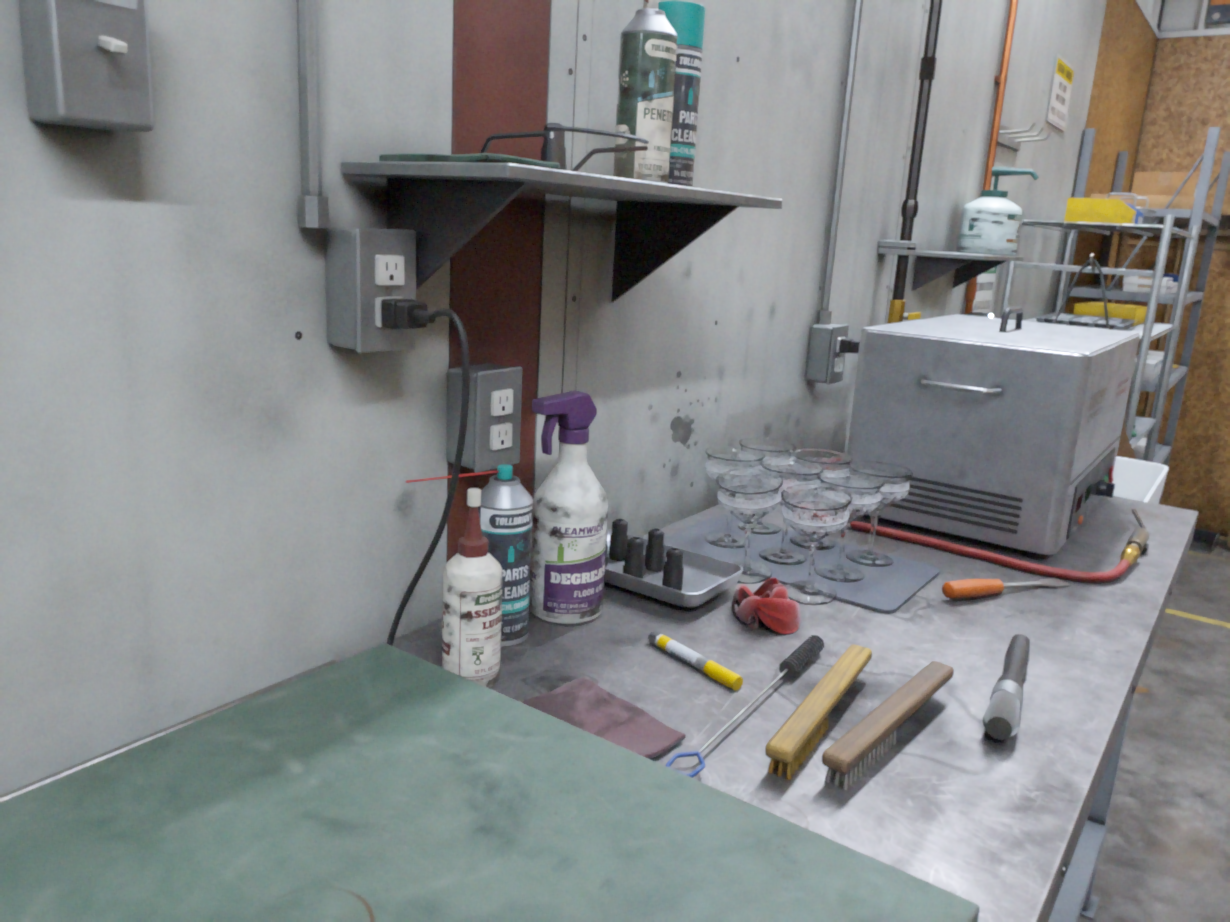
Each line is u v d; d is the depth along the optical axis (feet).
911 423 5.029
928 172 7.406
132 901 1.834
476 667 3.107
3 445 2.297
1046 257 11.473
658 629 3.712
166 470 2.656
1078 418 4.571
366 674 2.791
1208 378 15.517
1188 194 12.997
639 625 3.739
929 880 2.338
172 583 2.737
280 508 2.996
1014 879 2.360
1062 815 2.641
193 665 2.845
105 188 2.378
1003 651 3.697
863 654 3.331
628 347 4.439
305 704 2.602
